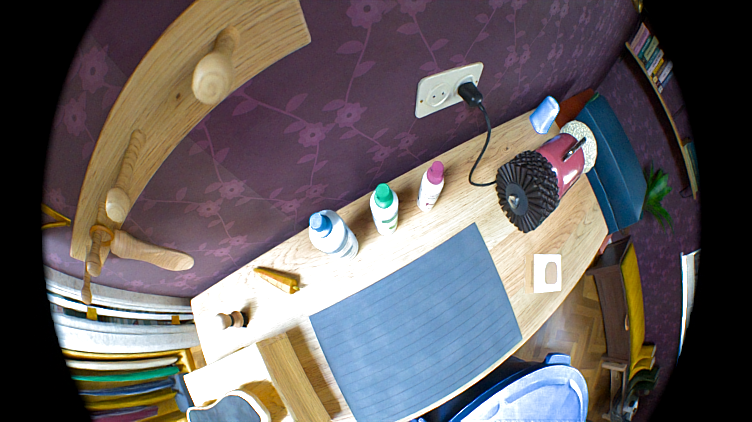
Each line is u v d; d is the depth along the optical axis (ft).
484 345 1.154
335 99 0.781
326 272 1.407
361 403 1.141
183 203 0.722
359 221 1.472
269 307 1.380
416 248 1.387
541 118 1.386
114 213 0.213
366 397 1.149
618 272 2.282
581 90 1.921
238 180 0.853
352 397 1.158
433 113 1.164
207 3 0.223
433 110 1.110
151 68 0.230
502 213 1.375
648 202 1.331
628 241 2.253
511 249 1.303
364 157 1.245
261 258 1.480
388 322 1.271
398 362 1.196
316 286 1.389
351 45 0.597
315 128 0.864
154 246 0.567
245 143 0.717
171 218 0.727
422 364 1.178
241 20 0.317
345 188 1.452
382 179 1.609
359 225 1.465
